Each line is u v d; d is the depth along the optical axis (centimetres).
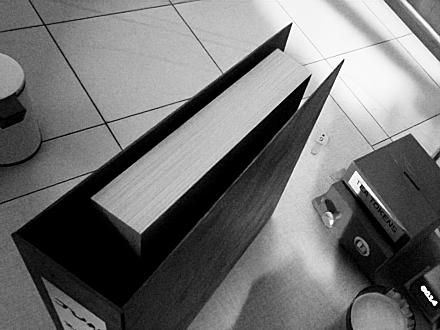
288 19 208.4
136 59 166.4
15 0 161.4
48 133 139.9
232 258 55.5
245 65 40.0
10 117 112.1
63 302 30.7
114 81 158.1
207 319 57.3
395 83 211.2
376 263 64.1
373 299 54.6
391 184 62.9
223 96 37.5
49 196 58.4
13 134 122.7
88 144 142.6
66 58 156.3
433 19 227.8
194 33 183.3
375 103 199.2
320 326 61.9
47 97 146.1
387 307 54.7
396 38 230.6
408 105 206.3
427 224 61.5
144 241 30.6
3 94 112.3
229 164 37.2
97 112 149.6
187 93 166.4
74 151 139.8
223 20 193.1
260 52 41.3
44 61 152.6
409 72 219.3
